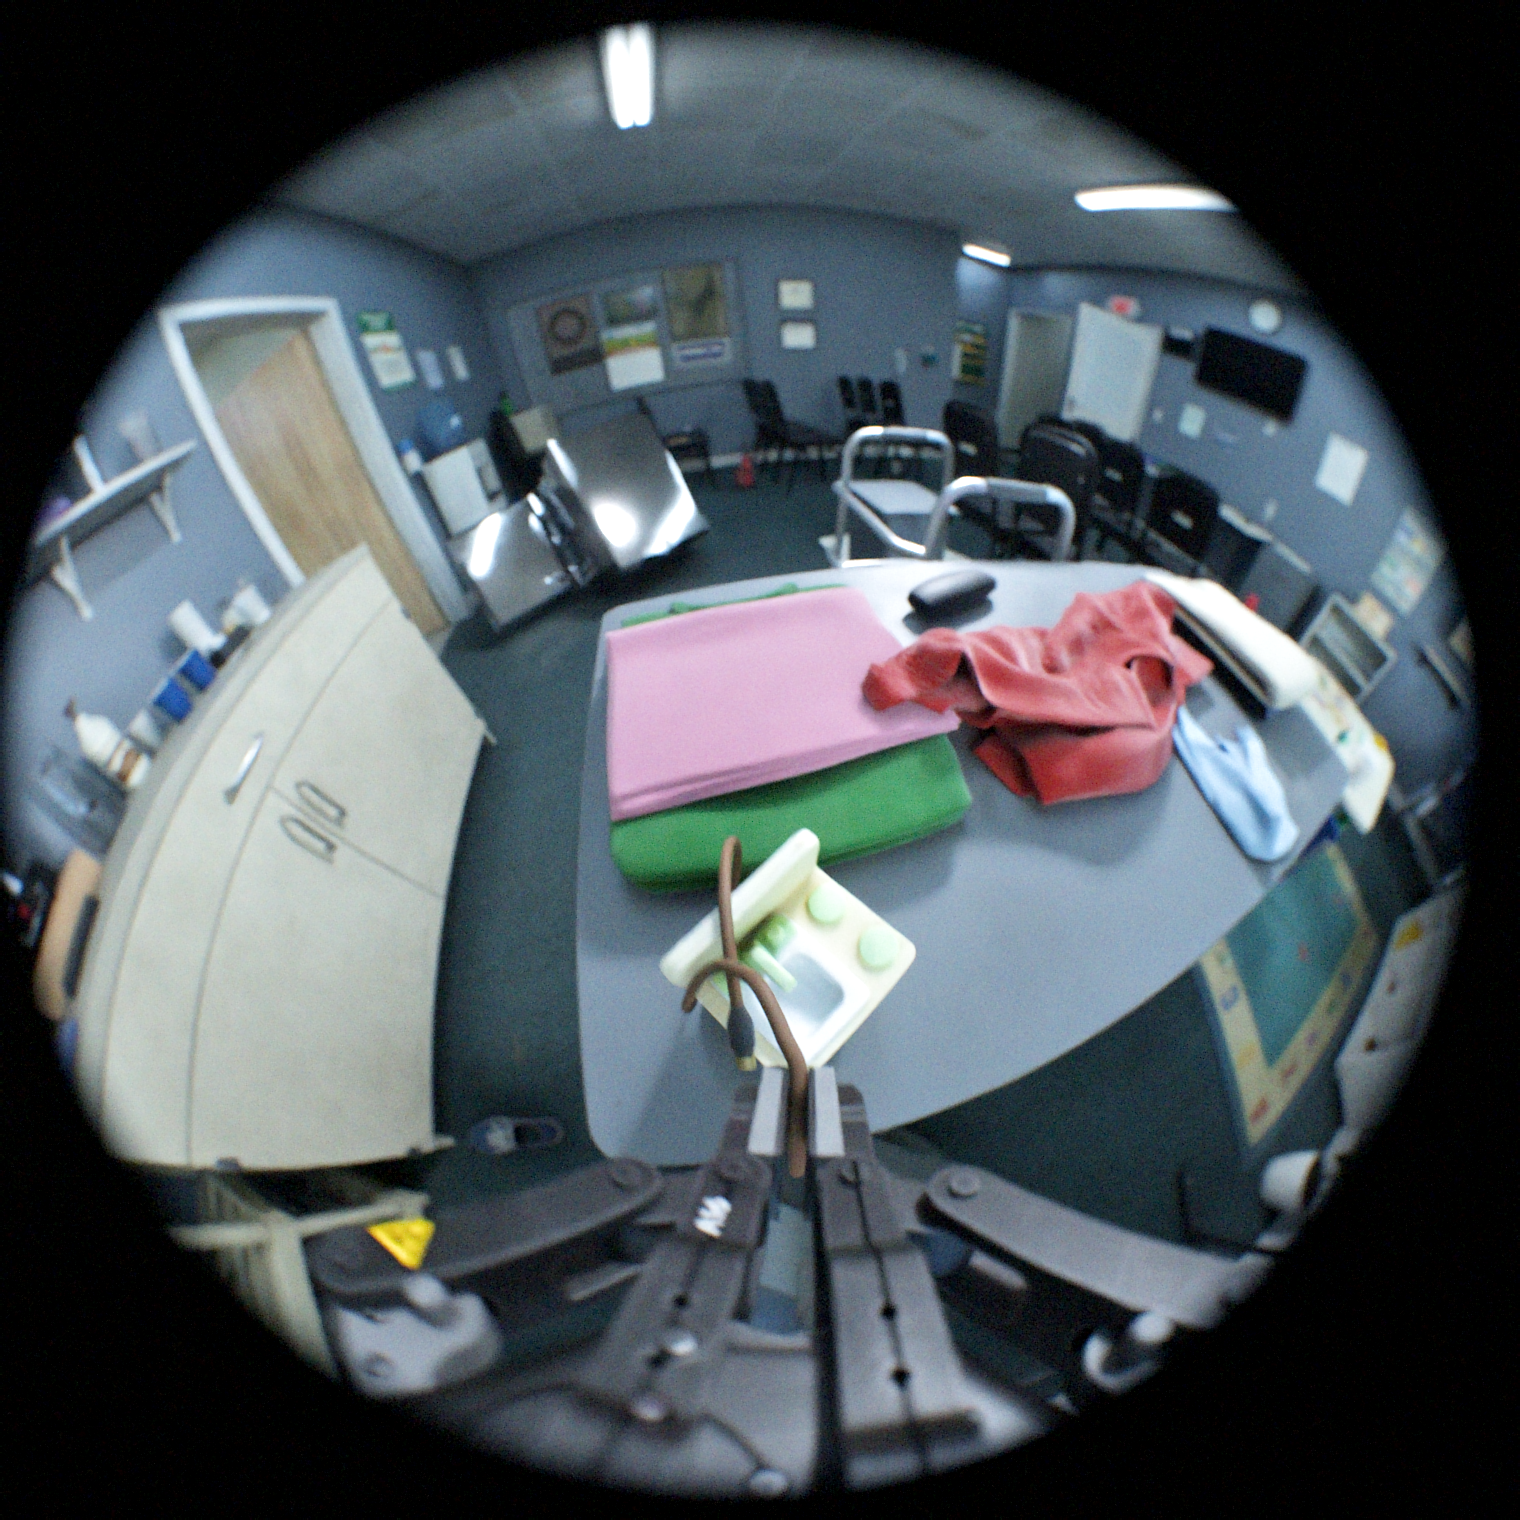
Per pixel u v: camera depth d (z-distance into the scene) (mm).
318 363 722
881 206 1340
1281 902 607
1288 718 286
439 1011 839
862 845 258
